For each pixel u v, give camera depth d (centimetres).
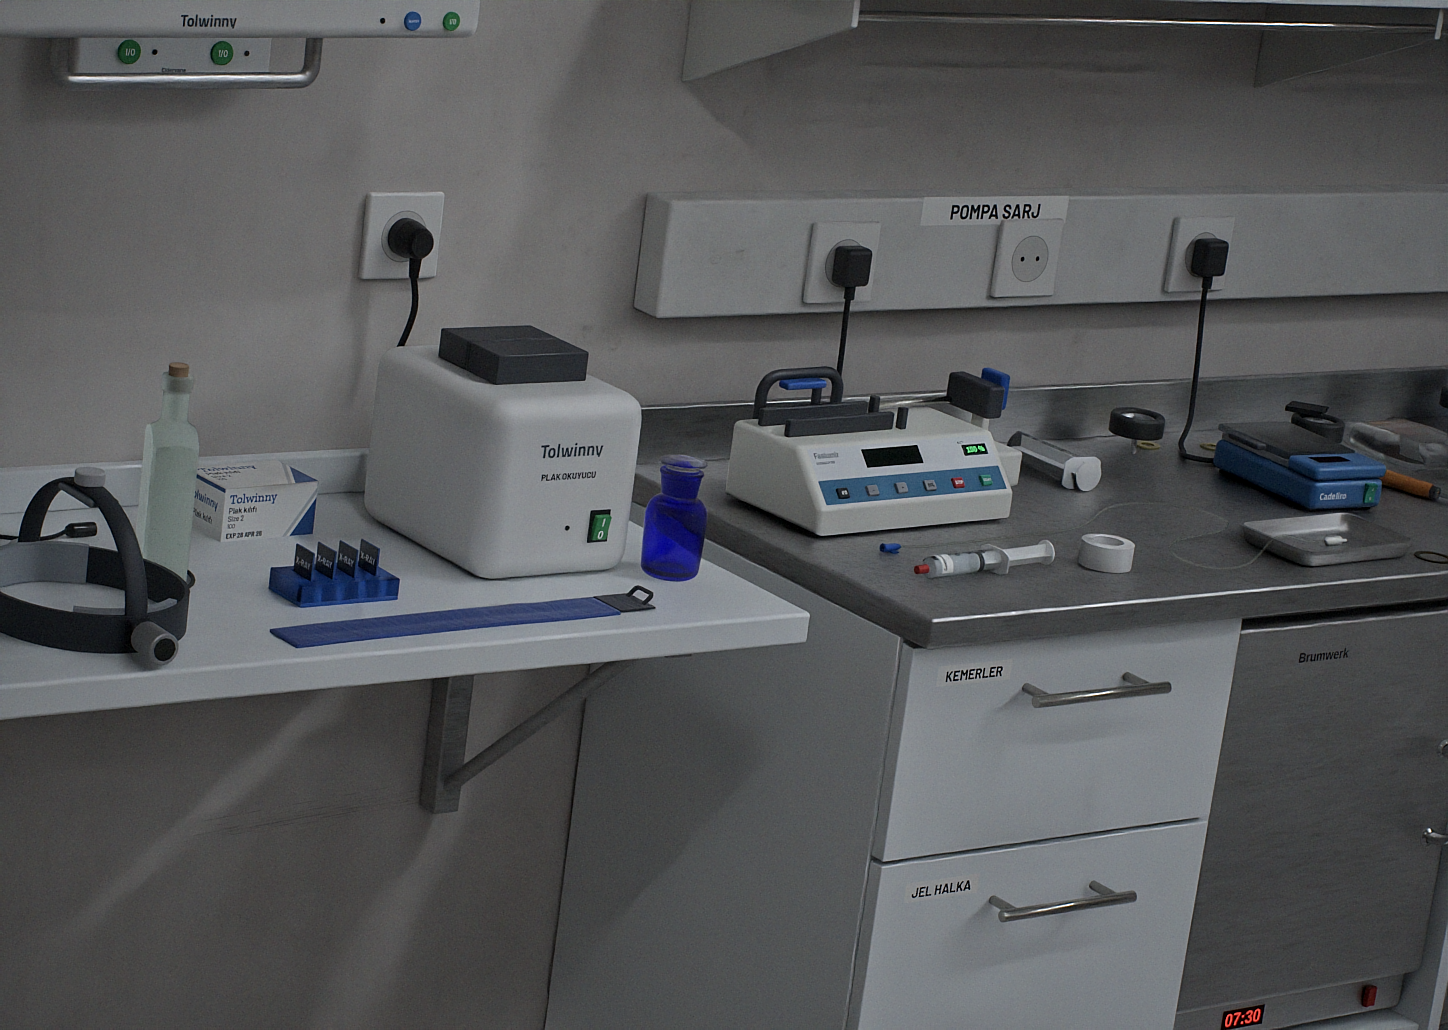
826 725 373.3
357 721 390.1
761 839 382.5
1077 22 385.2
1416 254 454.0
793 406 389.5
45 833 372.5
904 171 411.3
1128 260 427.5
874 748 367.6
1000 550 376.8
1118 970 391.2
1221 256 430.9
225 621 335.7
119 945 381.1
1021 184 421.4
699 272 393.4
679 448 402.1
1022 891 380.0
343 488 378.7
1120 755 382.5
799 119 401.1
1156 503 410.9
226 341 368.7
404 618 342.1
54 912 375.6
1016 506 402.9
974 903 376.6
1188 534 400.9
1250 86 437.1
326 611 342.1
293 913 392.3
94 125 354.0
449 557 359.2
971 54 412.1
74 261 356.8
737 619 355.7
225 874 386.0
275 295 370.4
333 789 390.8
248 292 368.5
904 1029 375.9
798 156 402.4
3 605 324.5
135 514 363.2
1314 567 394.7
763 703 381.1
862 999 371.5
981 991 380.6
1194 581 383.9
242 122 362.9
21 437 358.8
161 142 358.6
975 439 396.2
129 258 360.0
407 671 335.5
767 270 398.5
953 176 415.4
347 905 395.9
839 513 381.6
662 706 394.7
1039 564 382.6
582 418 356.6
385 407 366.0
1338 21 426.3
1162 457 431.2
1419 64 451.9
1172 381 441.0
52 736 369.9
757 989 384.4
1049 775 377.6
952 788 370.4
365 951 399.0
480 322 385.1
